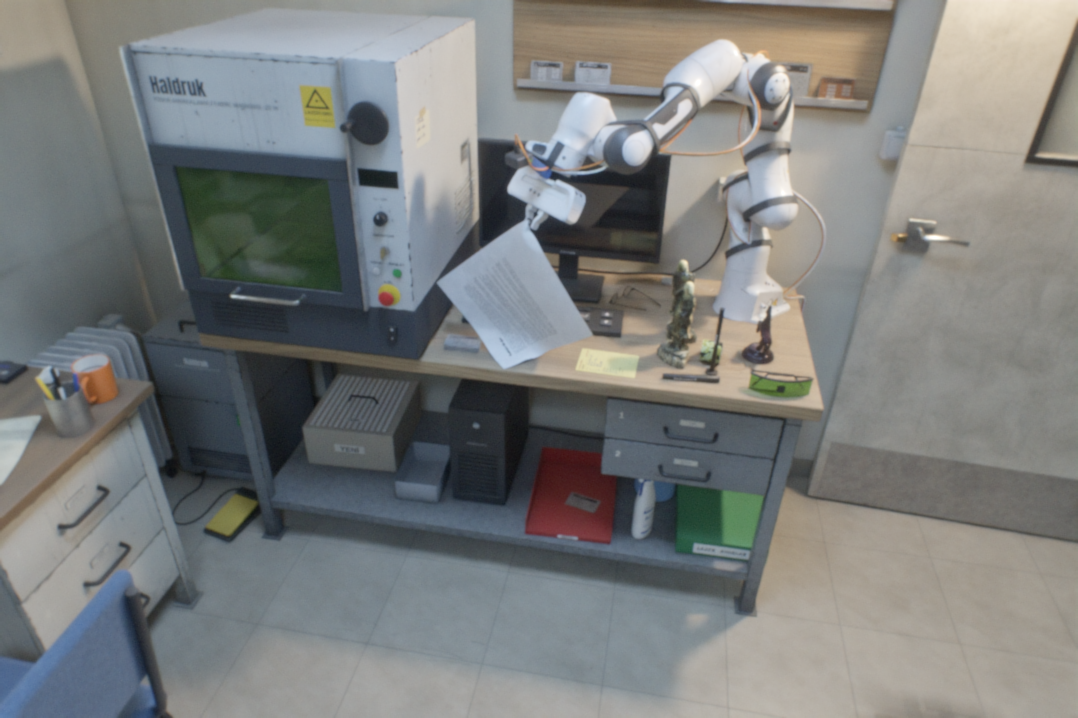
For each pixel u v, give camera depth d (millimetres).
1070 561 2403
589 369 1866
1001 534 2498
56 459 1577
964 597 2268
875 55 1963
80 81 2395
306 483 2395
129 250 2705
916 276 2138
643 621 2165
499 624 2145
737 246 2013
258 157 1628
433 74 1724
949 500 2496
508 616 2169
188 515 2483
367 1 2137
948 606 2238
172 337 2324
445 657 2049
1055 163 1904
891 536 2478
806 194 2198
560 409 2770
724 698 1964
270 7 2195
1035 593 2288
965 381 2267
